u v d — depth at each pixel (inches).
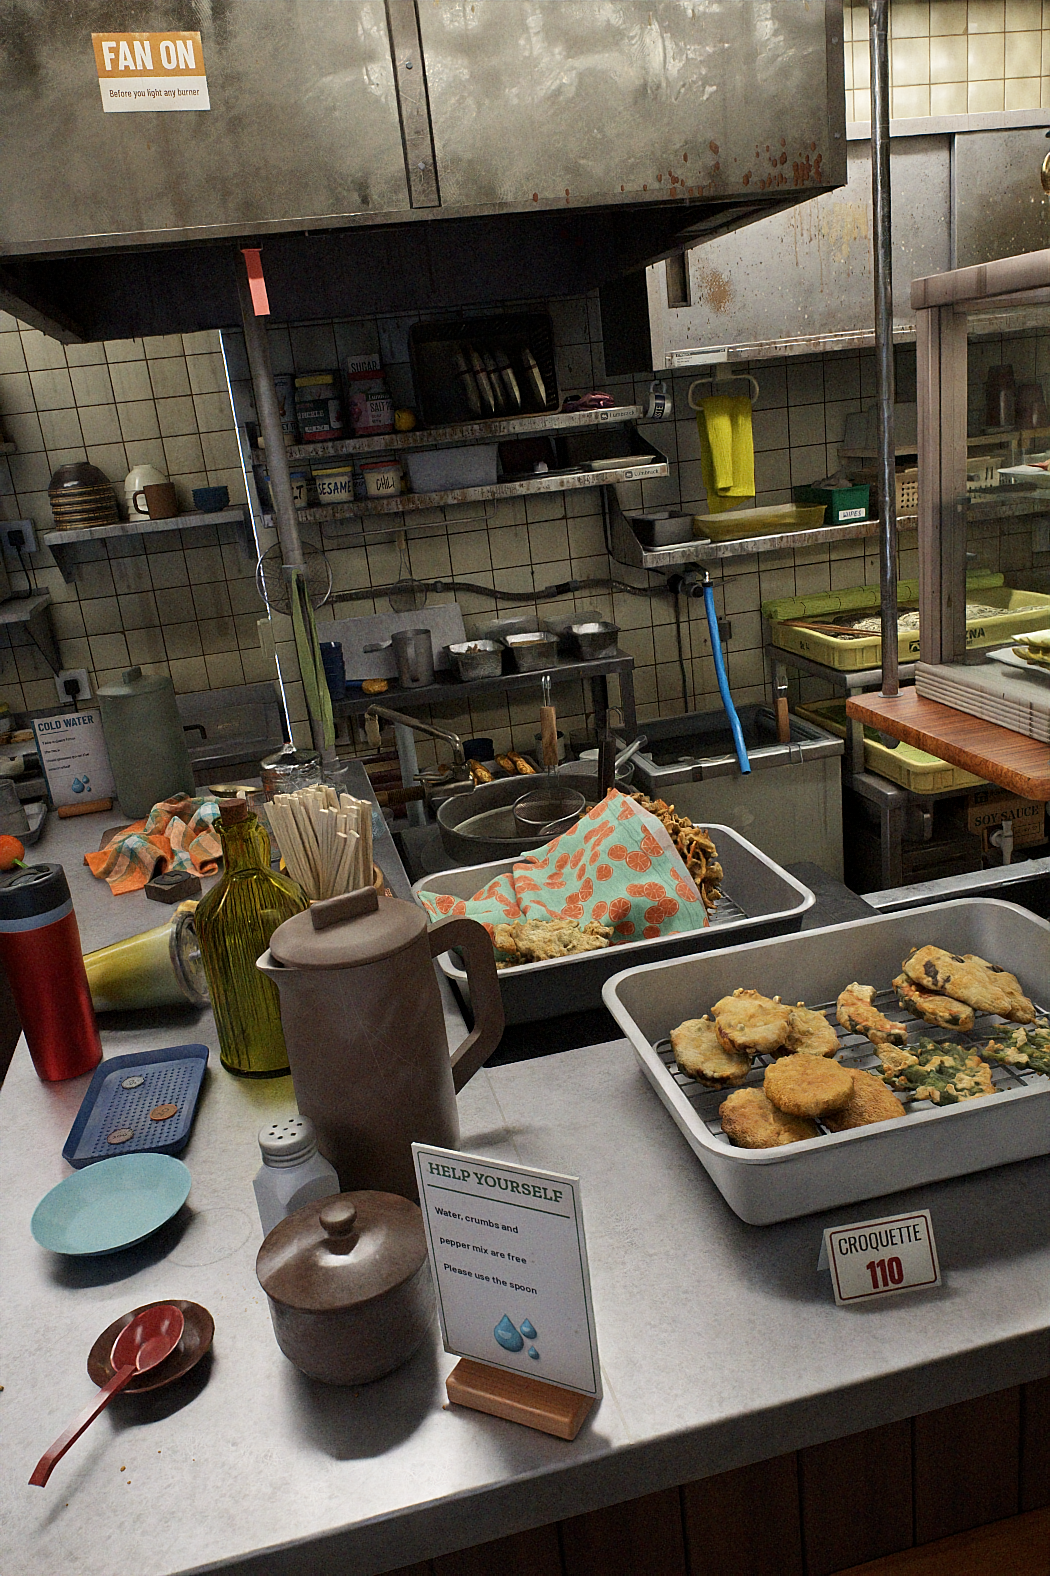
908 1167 32.68
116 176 55.41
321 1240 29.40
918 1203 32.98
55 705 132.37
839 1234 29.83
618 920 50.49
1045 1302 29.07
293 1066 35.00
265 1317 31.54
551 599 118.41
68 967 43.87
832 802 111.24
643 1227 33.29
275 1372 29.65
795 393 118.37
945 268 105.41
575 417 102.39
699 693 124.73
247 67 55.41
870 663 108.84
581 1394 27.16
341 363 106.36
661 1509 34.27
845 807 120.41
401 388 109.81
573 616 116.98
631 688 111.49
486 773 109.04
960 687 52.39
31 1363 30.87
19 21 52.94
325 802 47.01
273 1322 29.27
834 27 60.73
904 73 112.37
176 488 129.12
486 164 58.85
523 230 108.15
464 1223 27.10
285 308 103.90
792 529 112.56
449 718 119.37
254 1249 34.22
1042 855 140.17
